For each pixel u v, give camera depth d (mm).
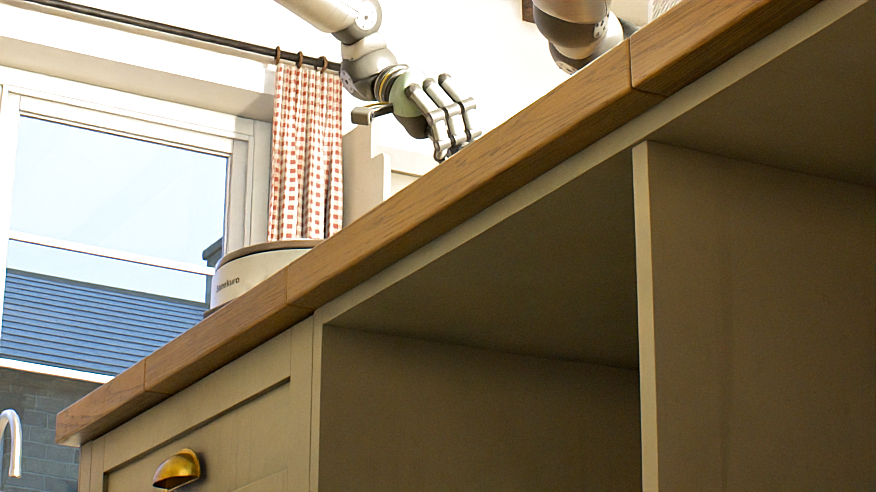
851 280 1307
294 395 1695
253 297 1755
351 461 1632
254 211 4696
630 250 1480
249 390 1794
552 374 1767
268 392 1771
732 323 1241
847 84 1184
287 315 1712
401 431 1668
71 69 4545
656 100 1254
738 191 1289
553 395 1758
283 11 4776
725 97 1204
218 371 1879
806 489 1215
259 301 1740
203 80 4591
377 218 1547
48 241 4428
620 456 1766
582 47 1835
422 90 2302
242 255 2157
